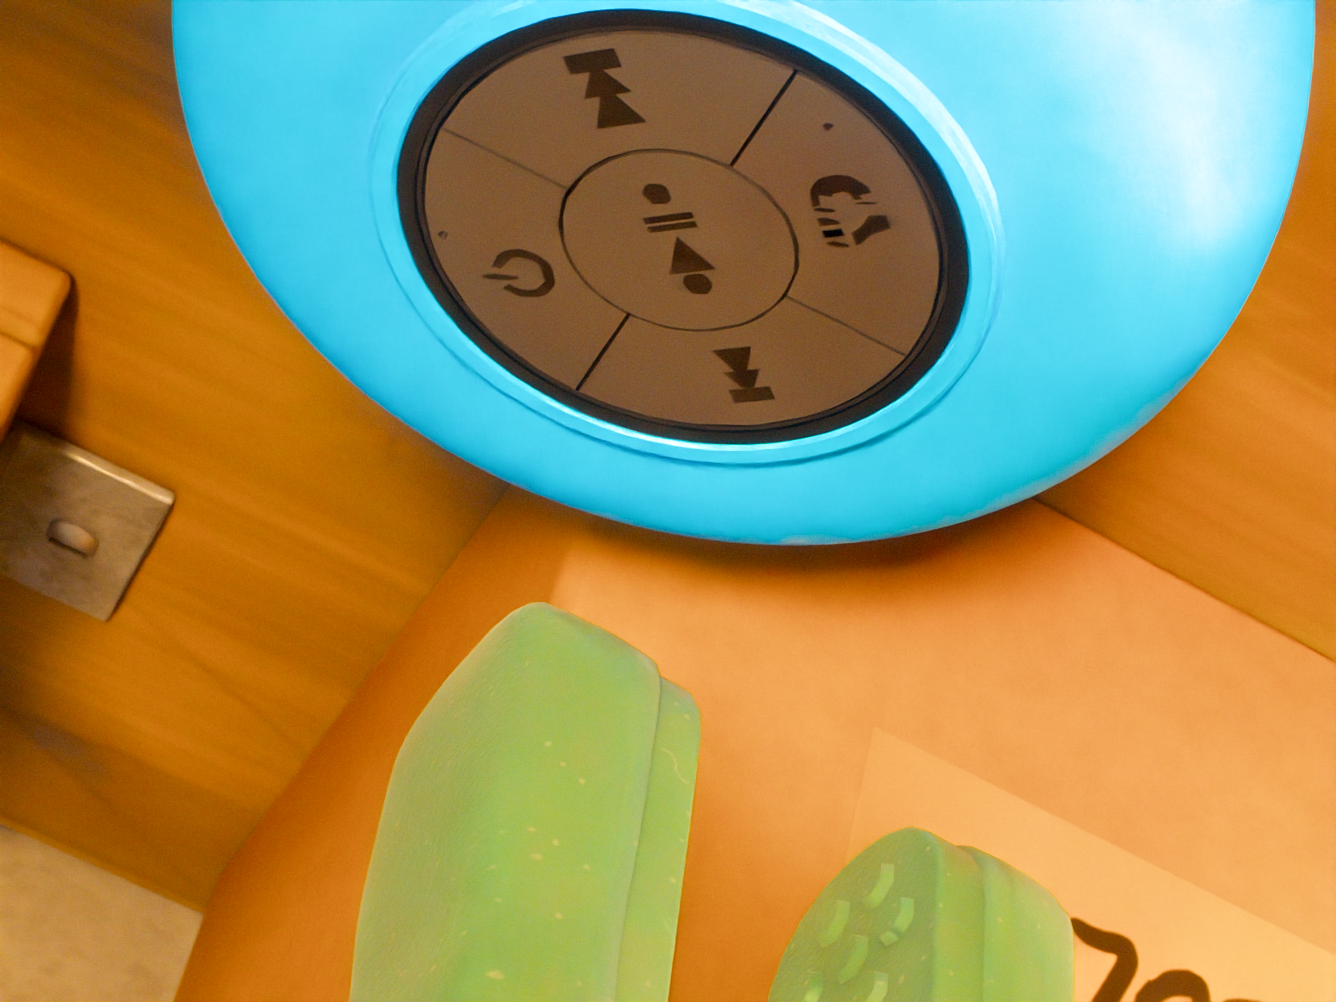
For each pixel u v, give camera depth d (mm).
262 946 335
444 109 194
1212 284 196
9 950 405
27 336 296
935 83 183
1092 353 200
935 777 270
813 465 217
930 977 146
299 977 302
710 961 250
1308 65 197
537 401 216
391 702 325
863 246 195
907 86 182
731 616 269
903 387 206
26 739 386
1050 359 201
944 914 149
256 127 202
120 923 414
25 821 405
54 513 337
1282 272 261
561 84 189
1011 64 180
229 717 369
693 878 253
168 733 376
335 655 352
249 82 199
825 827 262
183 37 203
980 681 279
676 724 145
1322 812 292
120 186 290
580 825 136
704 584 270
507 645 145
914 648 278
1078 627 289
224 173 209
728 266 200
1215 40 181
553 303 207
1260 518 290
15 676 374
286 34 193
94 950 411
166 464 328
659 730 144
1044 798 276
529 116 192
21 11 272
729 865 255
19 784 397
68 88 280
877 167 188
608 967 131
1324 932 284
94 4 269
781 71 183
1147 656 292
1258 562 296
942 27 179
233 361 309
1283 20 188
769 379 208
